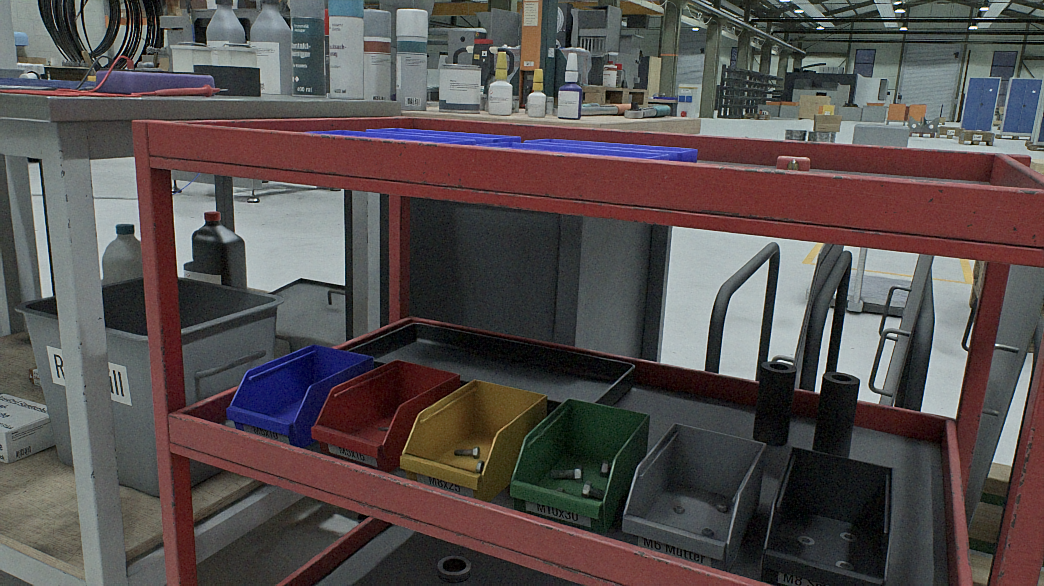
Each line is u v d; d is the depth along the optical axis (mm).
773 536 768
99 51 10132
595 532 802
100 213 5431
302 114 1307
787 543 790
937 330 3439
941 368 2937
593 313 1789
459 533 796
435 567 1305
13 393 1774
